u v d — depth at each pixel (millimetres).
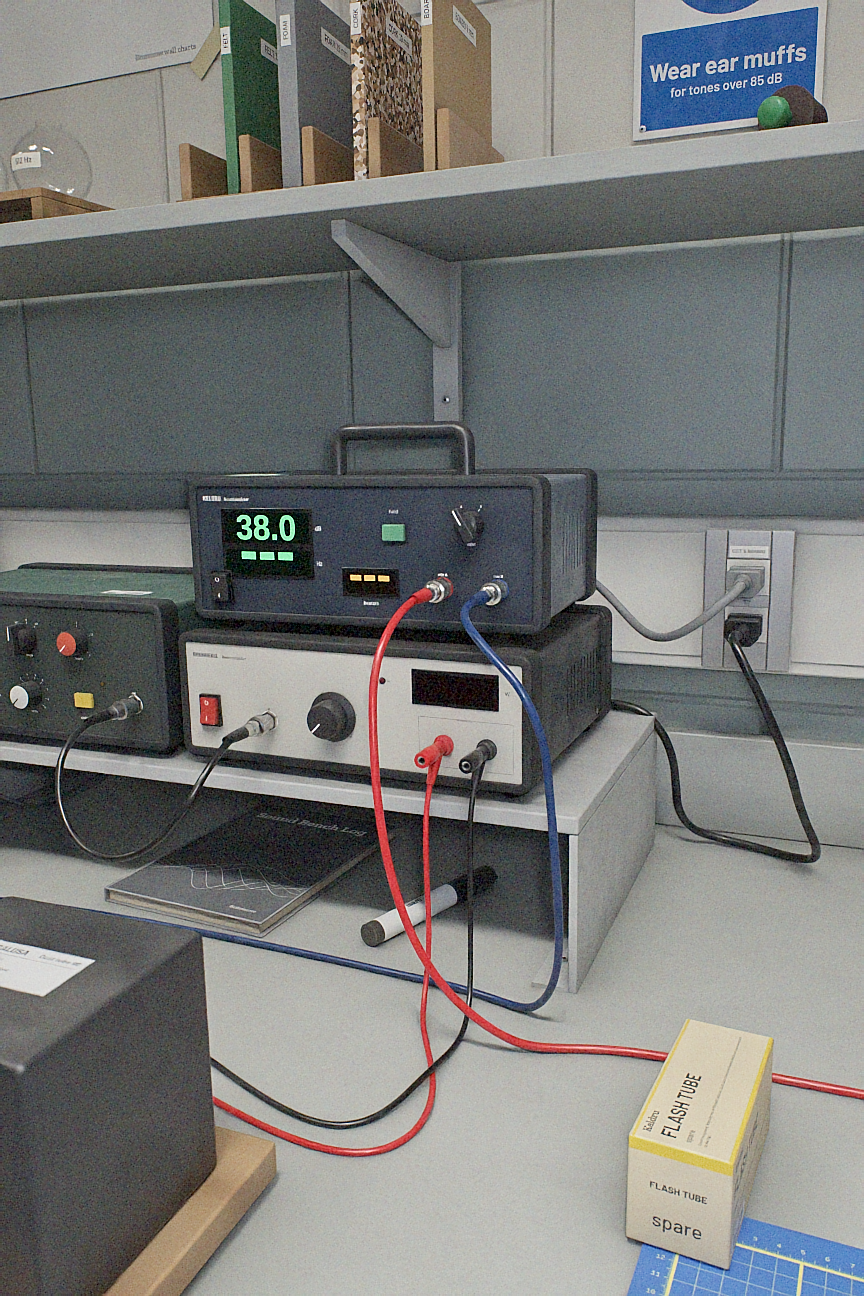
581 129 892
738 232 823
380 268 808
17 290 1064
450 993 592
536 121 905
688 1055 510
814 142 601
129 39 1039
